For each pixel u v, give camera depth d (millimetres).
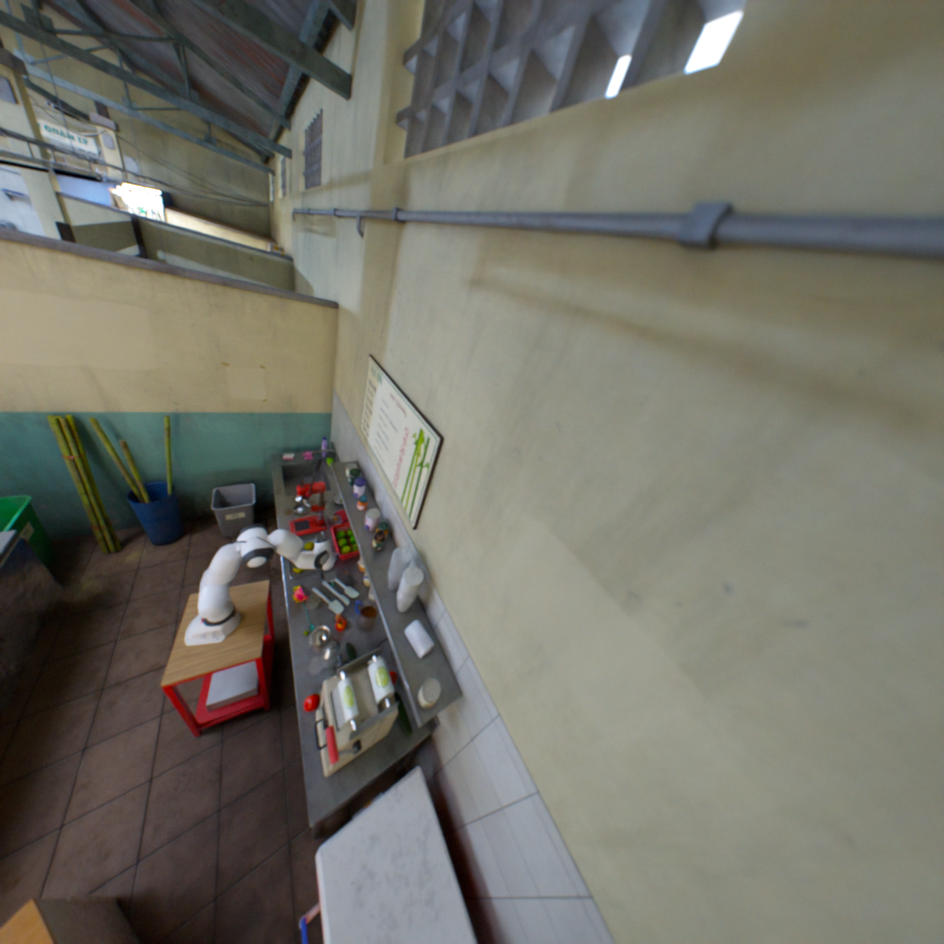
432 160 1078
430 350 1190
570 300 651
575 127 614
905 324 319
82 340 1782
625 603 596
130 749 1587
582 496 661
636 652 585
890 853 351
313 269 3227
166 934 1223
